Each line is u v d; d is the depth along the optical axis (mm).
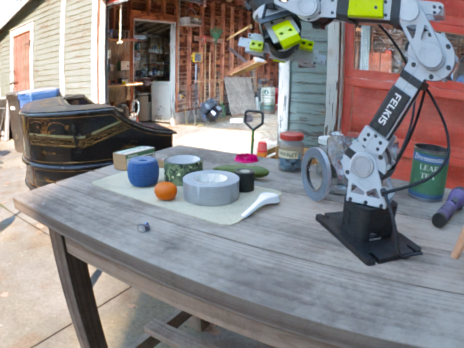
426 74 504
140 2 5507
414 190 868
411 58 512
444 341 365
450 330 383
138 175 892
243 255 599
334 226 688
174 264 564
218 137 5783
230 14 7945
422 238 649
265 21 625
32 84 5047
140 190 891
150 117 7521
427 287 490
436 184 827
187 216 752
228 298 498
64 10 4227
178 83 6866
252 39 771
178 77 6827
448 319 406
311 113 2945
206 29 7279
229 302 499
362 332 404
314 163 2940
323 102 2869
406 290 485
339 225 692
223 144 5260
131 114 5402
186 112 7113
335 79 2742
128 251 596
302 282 520
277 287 508
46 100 1940
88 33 4090
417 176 854
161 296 670
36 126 1316
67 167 1332
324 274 541
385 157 588
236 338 1466
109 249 619
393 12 496
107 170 1069
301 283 518
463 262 548
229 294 495
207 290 515
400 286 496
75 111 1281
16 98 4353
